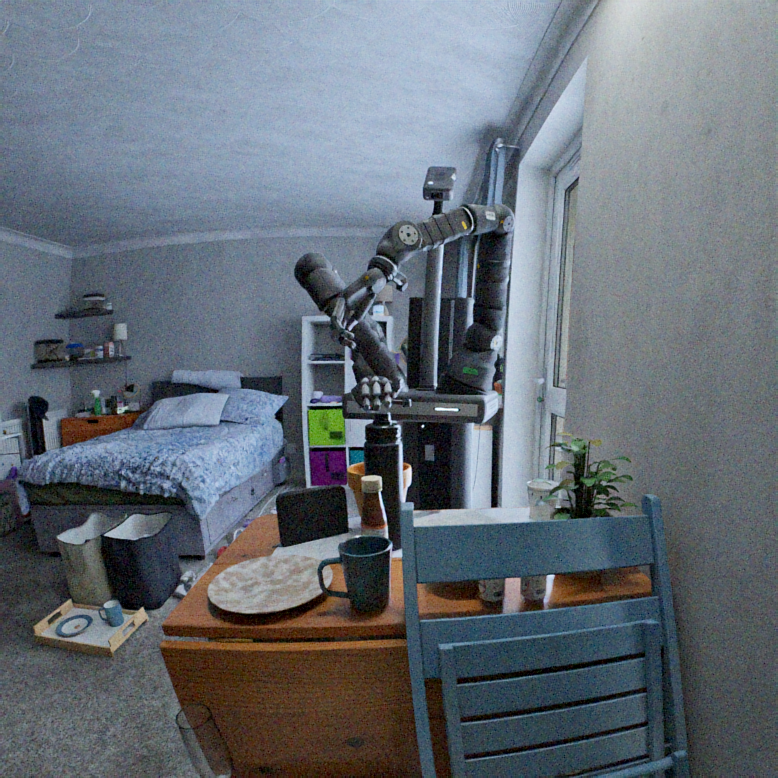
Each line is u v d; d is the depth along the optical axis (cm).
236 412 310.9
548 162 190.6
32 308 218.6
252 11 85.0
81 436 273.2
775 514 53.4
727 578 62.5
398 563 79.5
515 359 217.0
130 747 87.1
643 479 86.9
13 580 138.9
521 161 190.5
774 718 51.6
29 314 216.1
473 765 55.6
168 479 189.9
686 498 72.9
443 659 55.0
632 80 82.3
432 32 117.1
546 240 204.1
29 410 213.2
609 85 94.0
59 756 71.2
